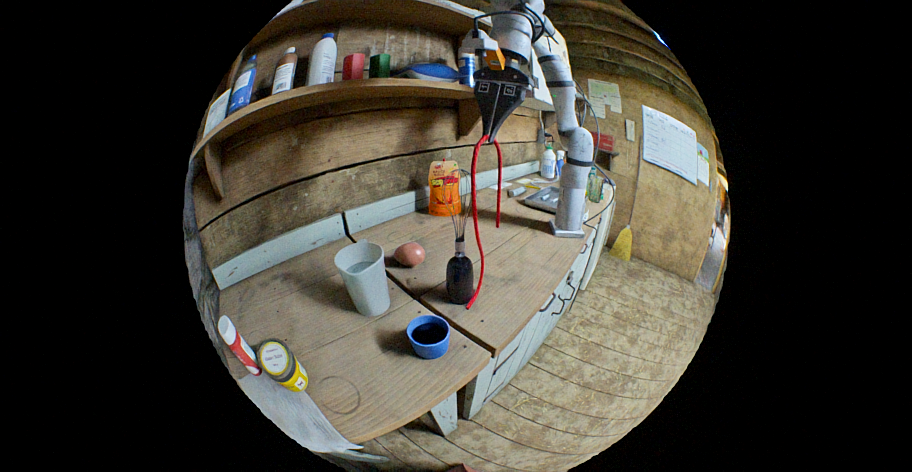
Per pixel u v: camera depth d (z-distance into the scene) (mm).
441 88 577
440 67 594
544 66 495
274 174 464
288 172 501
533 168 1508
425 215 838
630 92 1408
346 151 631
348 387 230
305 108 469
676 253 1447
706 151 670
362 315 389
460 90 624
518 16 223
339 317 374
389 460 384
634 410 350
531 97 817
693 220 1163
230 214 352
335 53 389
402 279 503
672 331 808
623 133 1706
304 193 562
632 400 474
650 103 1254
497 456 470
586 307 1454
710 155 598
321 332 327
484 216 826
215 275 275
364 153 681
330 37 336
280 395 141
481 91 320
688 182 1148
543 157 1370
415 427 685
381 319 386
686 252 1298
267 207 469
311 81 361
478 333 362
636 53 686
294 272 486
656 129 1329
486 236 690
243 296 333
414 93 646
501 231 718
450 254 602
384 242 657
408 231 723
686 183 1181
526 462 367
